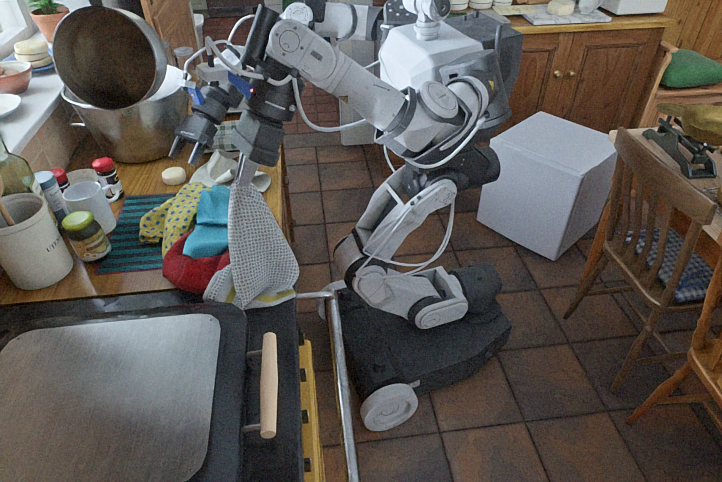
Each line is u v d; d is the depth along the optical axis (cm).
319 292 103.5
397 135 85.7
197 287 98.0
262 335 92.9
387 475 162.5
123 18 85.8
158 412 74.9
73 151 146.3
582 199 223.5
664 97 287.7
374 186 293.0
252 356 85.8
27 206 102.6
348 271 152.6
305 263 241.7
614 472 162.6
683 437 171.7
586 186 218.7
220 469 68.8
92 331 87.1
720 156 168.6
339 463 165.7
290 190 290.4
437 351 179.7
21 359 82.6
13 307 98.9
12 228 92.8
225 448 71.2
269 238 95.5
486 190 249.1
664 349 182.1
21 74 132.3
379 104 82.5
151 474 67.7
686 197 133.0
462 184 147.9
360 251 150.7
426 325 177.4
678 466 164.0
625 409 180.3
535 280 231.4
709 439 171.1
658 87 289.0
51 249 100.6
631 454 167.5
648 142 176.4
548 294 224.5
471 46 115.6
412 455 167.6
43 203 98.3
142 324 88.3
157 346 84.5
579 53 261.5
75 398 76.9
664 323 210.9
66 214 118.1
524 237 243.8
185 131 133.3
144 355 83.1
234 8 547.0
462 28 124.5
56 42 79.9
